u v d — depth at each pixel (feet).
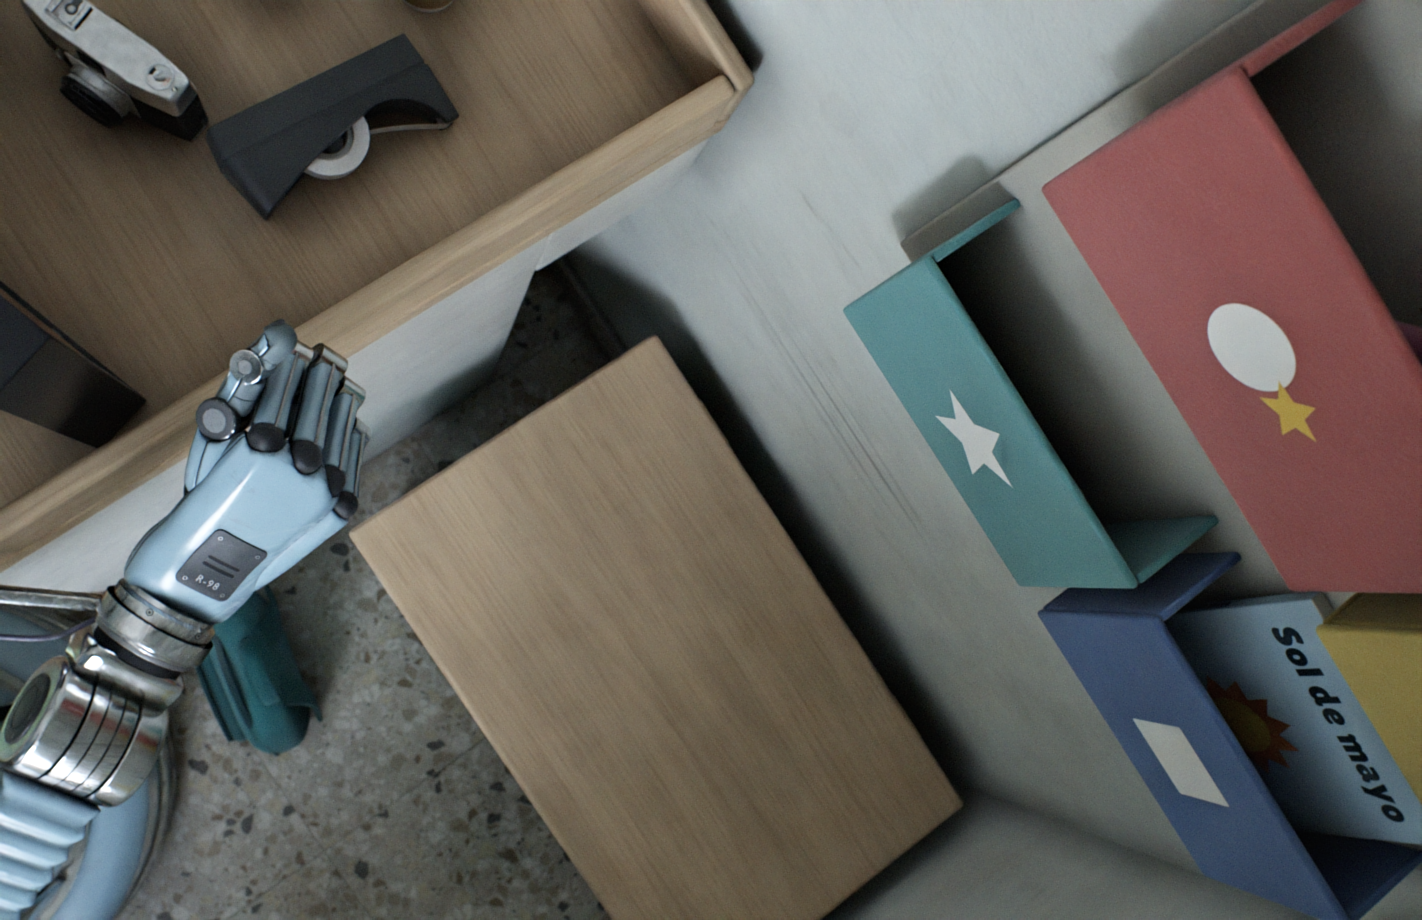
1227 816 2.719
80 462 2.673
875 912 4.793
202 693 5.666
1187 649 2.749
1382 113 1.665
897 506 4.134
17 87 2.922
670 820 4.678
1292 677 2.532
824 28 2.799
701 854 4.694
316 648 5.789
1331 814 2.668
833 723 4.843
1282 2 1.698
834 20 2.745
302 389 2.408
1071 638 2.879
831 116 3.004
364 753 5.803
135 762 2.372
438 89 3.002
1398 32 1.575
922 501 3.924
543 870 5.945
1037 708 4.112
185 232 2.985
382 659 5.851
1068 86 2.218
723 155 3.683
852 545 4.776
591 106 3.227
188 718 5.645
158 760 5.206
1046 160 2.348
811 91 3.016
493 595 4.593
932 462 3.684
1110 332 2.494
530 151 3.184
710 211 4.029
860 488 4.336
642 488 4.743
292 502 2.351
